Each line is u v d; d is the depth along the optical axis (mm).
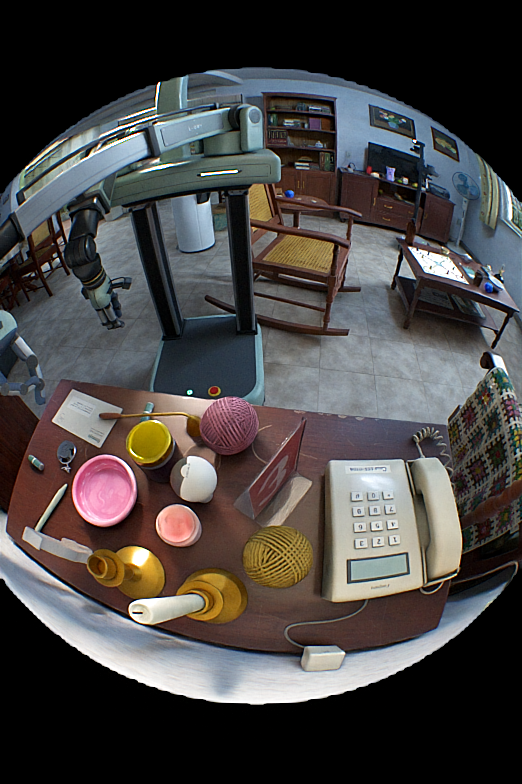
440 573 238
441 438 443
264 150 626
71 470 439
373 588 253
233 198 839
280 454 307
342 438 473
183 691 80
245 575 343
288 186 2767
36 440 475
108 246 2860
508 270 1888
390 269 2238
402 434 469
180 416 510
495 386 678
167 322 1271
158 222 954
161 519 358
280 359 1596
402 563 271
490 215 1791
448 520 282
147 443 388
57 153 3138
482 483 672
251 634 280
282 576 282
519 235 1350
